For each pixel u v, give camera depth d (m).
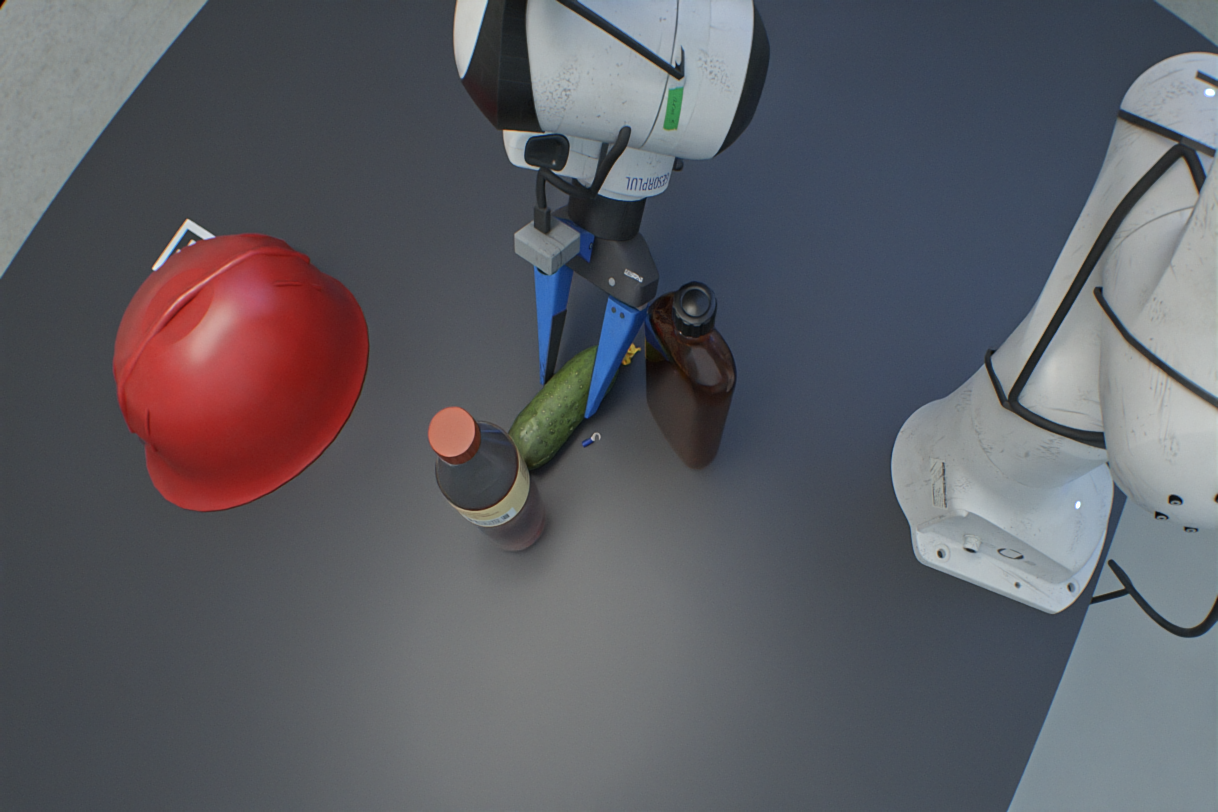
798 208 0.720
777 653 0.625
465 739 0.620
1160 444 0.292
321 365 0.639
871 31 0.770
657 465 0.667
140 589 0.663
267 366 0.590
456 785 0.612
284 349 0.597
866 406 0.671
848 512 0.649
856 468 0.658
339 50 0.798
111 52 0.841
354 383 0.689
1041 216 0.709
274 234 0.743
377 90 0.780
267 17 0.819
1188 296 0.271
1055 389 0.425
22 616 0.663
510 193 0.739
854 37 0.768
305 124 0.775
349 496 0.674
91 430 0.704
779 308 0.696
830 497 0.653
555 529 0.658
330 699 0.633
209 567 0.665
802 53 0.765
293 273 0.609
